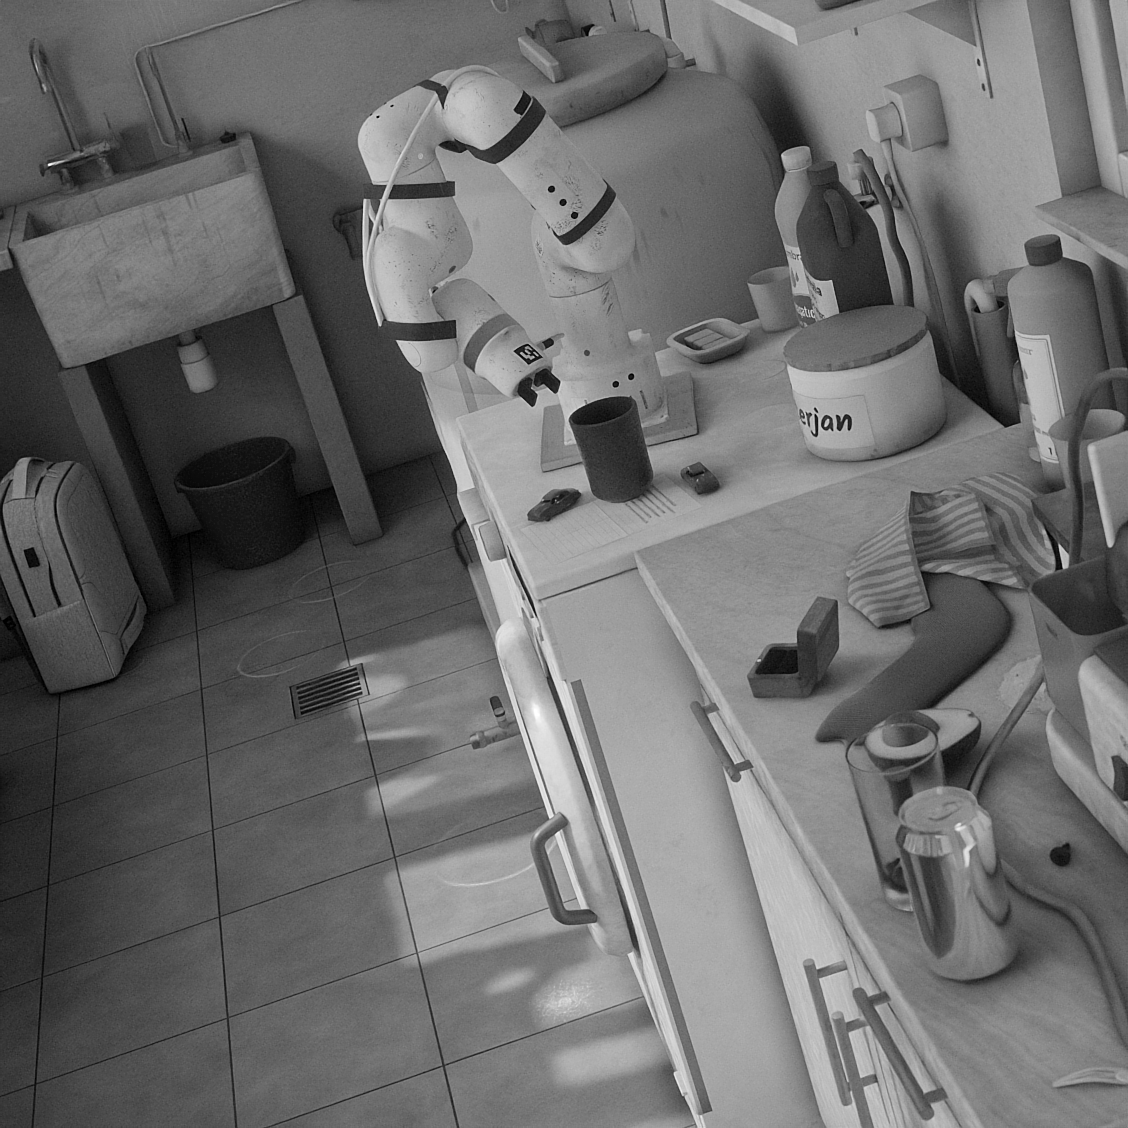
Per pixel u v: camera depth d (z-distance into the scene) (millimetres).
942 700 1890
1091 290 2107
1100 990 1491
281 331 4710
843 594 2119
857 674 1971
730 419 2633
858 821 1756
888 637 2017
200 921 3623
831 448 2422
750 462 2499
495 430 2820
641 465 2472
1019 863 1646
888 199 2748
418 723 4049
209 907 3655
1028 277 2109
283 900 3611
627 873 2509
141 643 4743
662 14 3537
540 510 2500
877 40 2658
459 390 3145
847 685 1958
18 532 4471
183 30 4864
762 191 3076
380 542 4890
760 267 3077
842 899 1668
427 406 5268
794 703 1954
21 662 4829
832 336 2440
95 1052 3359
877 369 2365
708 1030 2605
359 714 4148
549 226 2564
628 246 2515
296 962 3431
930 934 1525
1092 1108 1391
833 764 1844
